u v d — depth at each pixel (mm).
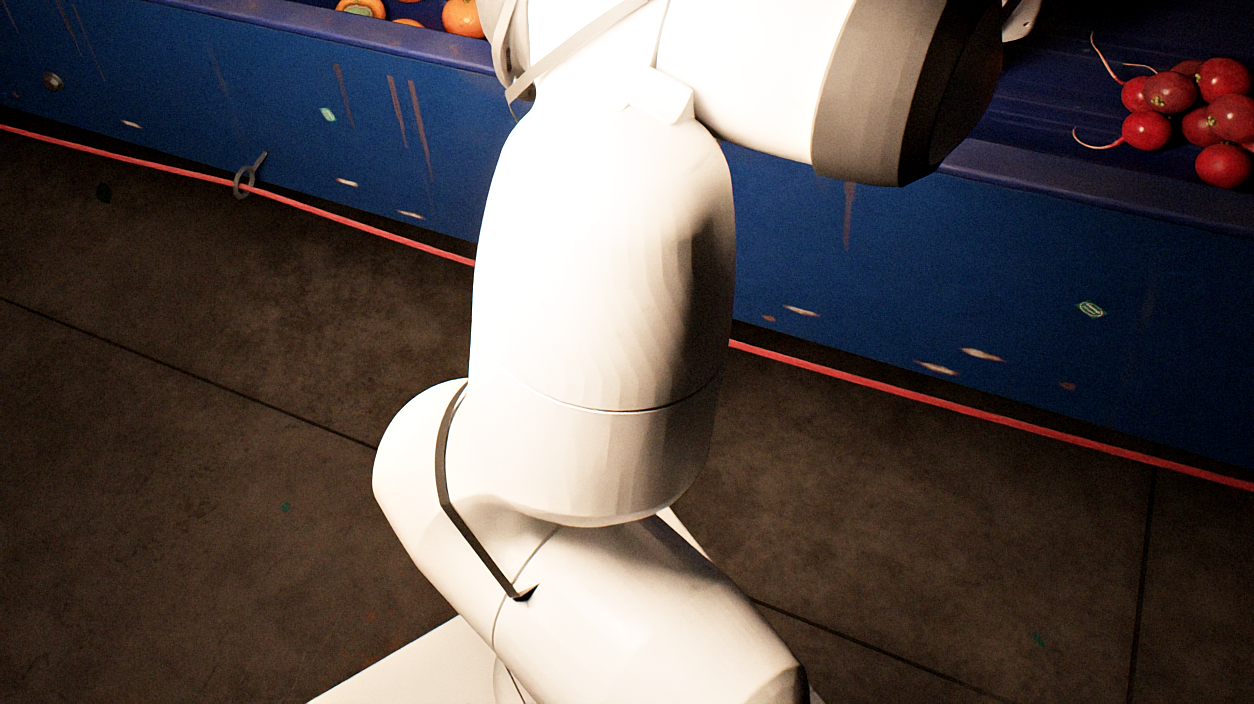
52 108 1547
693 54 507
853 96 473
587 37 526
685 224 486
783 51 486
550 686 611
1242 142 950
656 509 560
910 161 480
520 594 621
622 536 627
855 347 1082
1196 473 911
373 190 1304
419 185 1257
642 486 546
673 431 533
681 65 513
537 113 530
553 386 524
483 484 595
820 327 1089
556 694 608
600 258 489
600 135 501
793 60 485
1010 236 921
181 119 1408
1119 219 864
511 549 635
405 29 1152
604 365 509
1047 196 882
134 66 1387
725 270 510
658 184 487
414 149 1223
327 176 1331
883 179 492
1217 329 880
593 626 599
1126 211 852
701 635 584
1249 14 1092
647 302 494
